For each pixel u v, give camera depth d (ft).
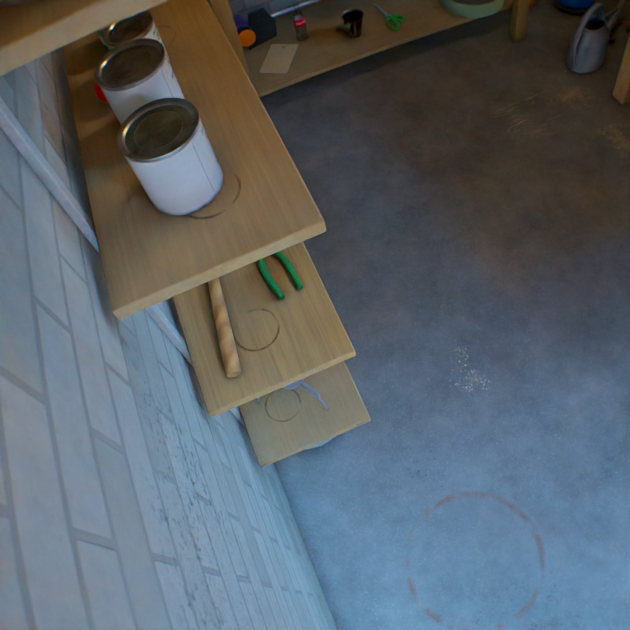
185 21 3.240
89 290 2.306
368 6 8.362
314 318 3.587
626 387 5.628
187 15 3.269
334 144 7.821
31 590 1.068
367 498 5.556
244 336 3.605
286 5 8.687
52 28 1.326
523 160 7.204
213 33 3.129
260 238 2.373
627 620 4.611
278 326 3.600
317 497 5.637
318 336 3.524
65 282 2.058
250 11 8.553
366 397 6.054
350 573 5.241
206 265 2.352
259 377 3.457
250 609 2.588
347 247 6.982
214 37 3.107
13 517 1.128
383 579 5.168
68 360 1.798
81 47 3.310
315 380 4.742
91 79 3.121
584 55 7.532
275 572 3.526
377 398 6.029
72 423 1.631
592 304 6.124
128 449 1.998
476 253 6.662
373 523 5.432
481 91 7.902
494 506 5.318
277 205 2.442
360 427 5.910
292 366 3.457
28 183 2.051
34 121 2.406
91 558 1.380
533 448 5.514
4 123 1.943
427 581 5.096
